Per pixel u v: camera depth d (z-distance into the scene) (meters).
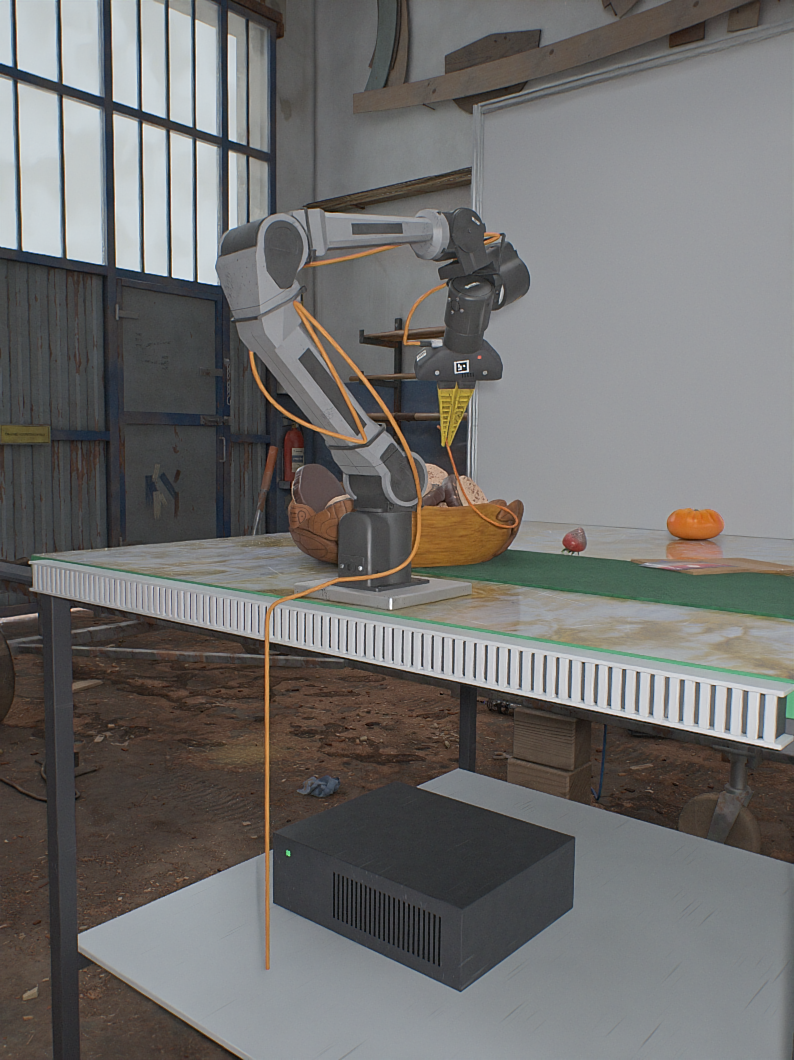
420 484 1.048
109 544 5.853
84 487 5.694
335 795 2.749
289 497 7.124
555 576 1.226
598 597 1.082
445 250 1.071
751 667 0.742
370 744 3.223
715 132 1.862
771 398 1.826
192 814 2.591
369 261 6.790
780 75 1.776
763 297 1.823
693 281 1.911
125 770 2.937
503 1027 1.294
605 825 1.993
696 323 1.913
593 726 3.464
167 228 6.013
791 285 1.788
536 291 2.150
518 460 2.212
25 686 3.931
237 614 1.077
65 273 5.498
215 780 2.859
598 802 2.720
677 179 1.919
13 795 2.718
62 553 1.446
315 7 6.965
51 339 5.472
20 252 5.240
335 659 3.095
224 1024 1.293
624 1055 1.237
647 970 1.440
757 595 1.086
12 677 3.250
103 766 2.971
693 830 2.280
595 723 3.502
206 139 6.166
